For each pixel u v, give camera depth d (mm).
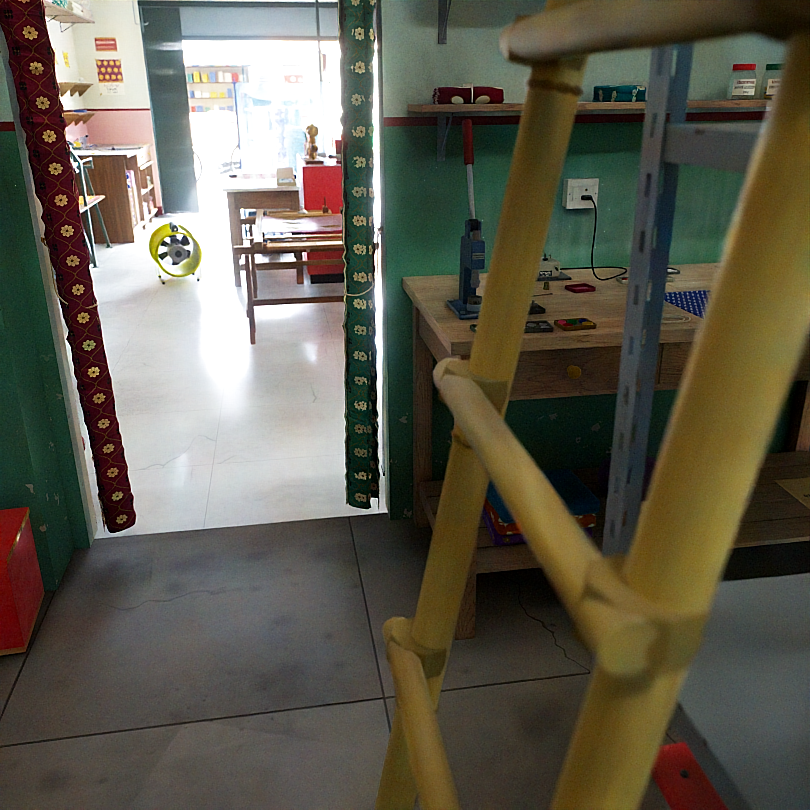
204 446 3328
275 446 3322
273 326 5047
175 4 9016
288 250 4641
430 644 788
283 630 2180
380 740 1807
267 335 4859
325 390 3946
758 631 807
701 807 856
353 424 2607
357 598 2315
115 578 2424
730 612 837
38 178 2169
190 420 3597
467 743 1797
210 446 3328
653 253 740
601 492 2519
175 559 2519
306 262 5844
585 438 2744
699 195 2492
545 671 2017
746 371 342
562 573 420
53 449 2428
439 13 2176
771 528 2321
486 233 2425
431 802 617
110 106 9269
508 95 2289
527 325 1885
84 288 2311
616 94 2154
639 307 728
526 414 2673
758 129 584
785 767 646
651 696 399
